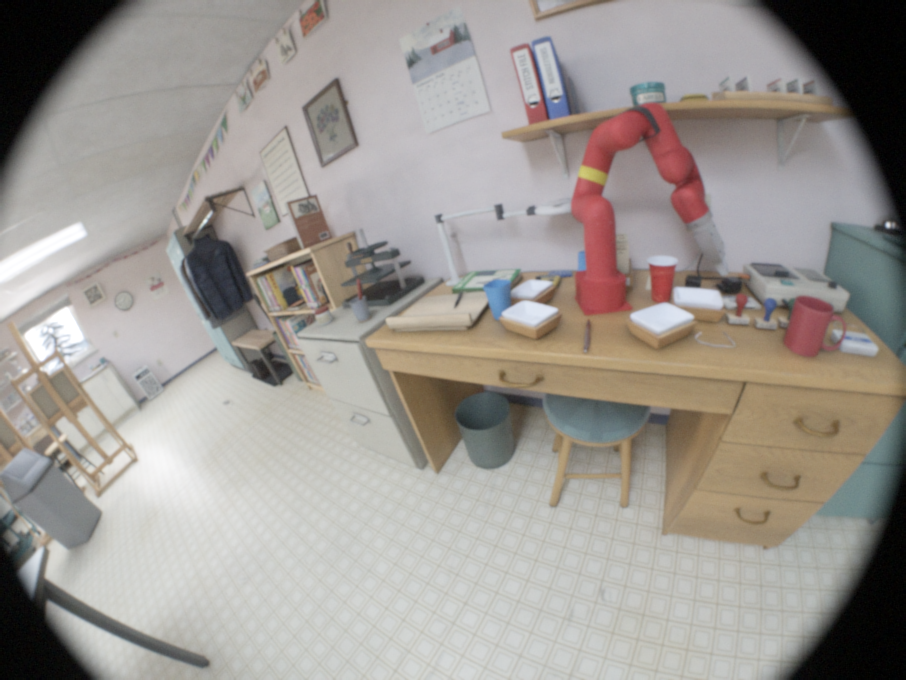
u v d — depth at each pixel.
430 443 1.199
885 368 0.196
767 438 0.388
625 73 0.539
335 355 1.069
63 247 1.541
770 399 0.358
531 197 0.928
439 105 0.868
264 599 0.839
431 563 0.907
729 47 0.331
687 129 0.542
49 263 1.546
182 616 0.739
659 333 0.466
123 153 1.114
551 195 0.888
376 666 0.609
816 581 0.333
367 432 1.332
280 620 0.761
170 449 1.997
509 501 1.056
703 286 0.641
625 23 0.442
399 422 1.150
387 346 0.860
